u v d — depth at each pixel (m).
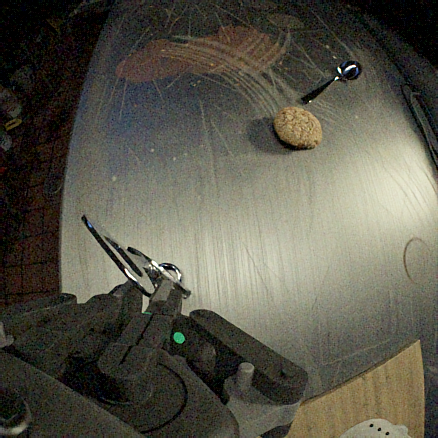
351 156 0.343
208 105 0.352
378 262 0.321
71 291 0.316
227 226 0.327
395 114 0.360
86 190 0.334
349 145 0.345
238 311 0.314
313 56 0.375
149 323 0.085
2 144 1.223
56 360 0.060
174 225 0.327
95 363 0.068
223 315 0.313
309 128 0.318
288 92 0.358
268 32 0.385
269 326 0.311
